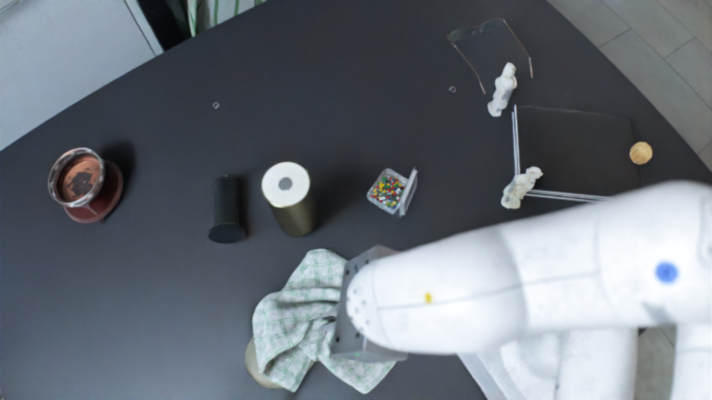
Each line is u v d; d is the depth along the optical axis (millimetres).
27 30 989
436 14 949
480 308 273
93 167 777
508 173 797
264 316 671
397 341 337
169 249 762
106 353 694
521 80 875
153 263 753
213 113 866
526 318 285
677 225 201
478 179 794
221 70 907
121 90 900
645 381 1273
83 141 855
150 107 879
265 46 927
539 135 784
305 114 857
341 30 937
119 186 789
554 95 860
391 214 774
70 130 867
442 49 910
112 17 1121
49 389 669
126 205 797
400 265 327
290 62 908
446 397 657
